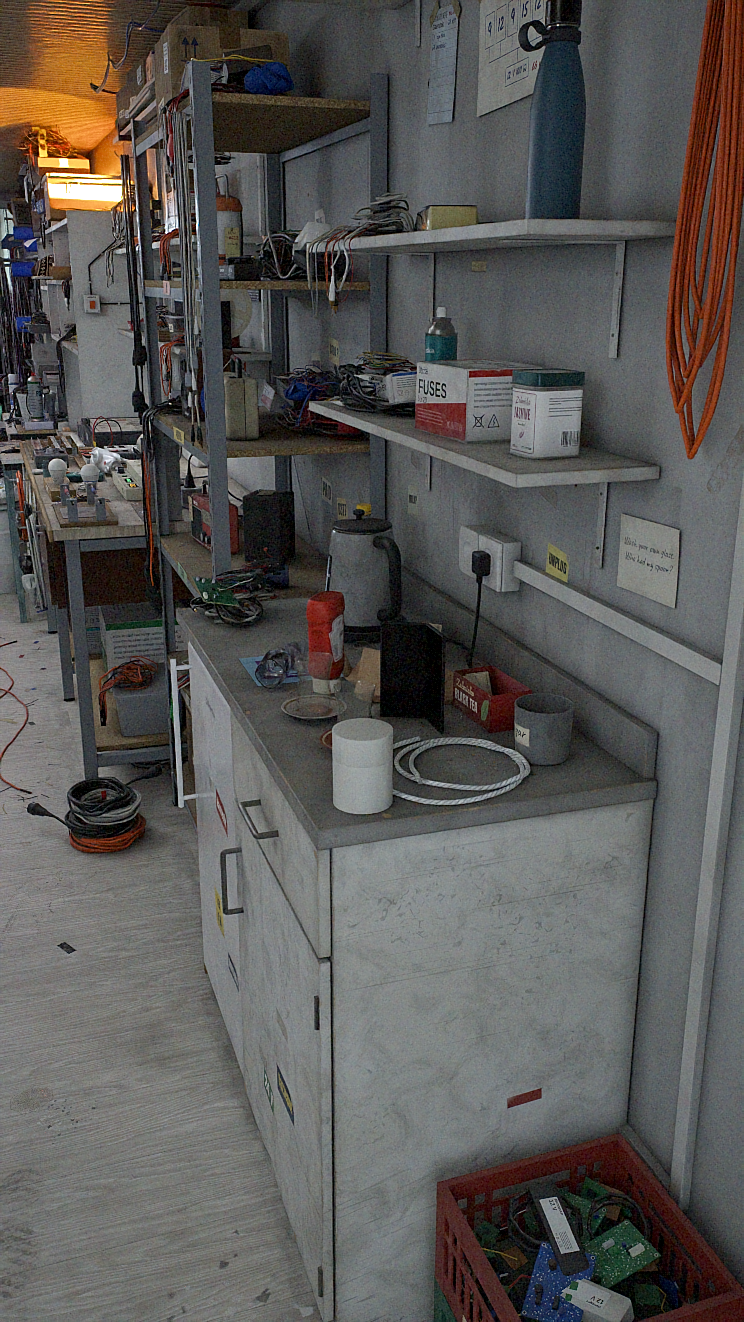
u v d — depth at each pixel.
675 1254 1.688
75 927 2.891
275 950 1.778
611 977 1.677
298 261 2.550
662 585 1.529
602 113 1.564
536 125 1.464
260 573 2.348
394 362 2.084
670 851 1.583
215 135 2.716
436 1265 1.666
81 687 3.467
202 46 2.603
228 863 2.196
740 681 1.380
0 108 5.555
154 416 3.144
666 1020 1.640
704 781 1.487
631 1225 1.582
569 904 1.610
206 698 2.247
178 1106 2.269
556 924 1.614
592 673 1.742
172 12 3.538
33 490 4.040
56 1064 2.390
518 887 1.572
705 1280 1.536
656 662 1.567
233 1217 2.004
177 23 3.211
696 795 1.508
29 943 2.823
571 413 1.551
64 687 4.421
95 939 2.839
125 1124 2.221
